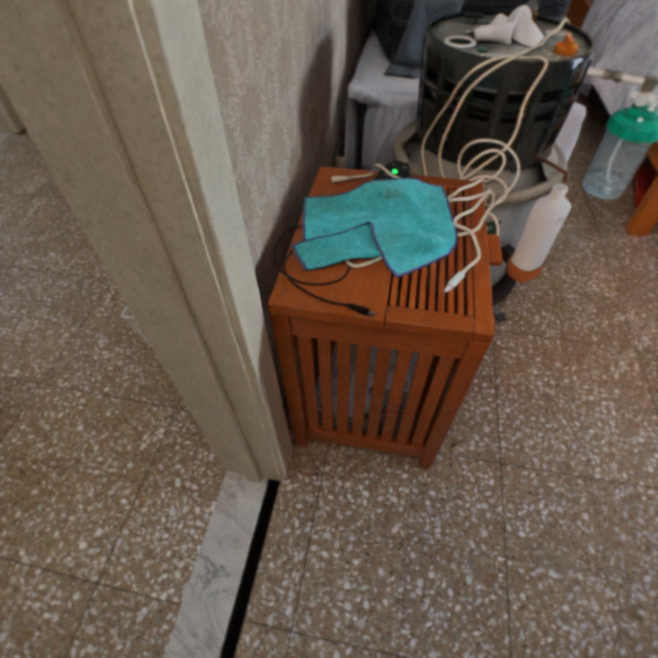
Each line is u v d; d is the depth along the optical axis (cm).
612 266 135.8
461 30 83.4
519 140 80.7
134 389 109.4
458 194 76.7
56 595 80.0
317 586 80.8
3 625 76.8
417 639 75.1
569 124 106.3
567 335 118.3
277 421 77.3
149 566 83.2
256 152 58.6
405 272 63.7
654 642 73.6
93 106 29.9
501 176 86.5
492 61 70.6
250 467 86.6
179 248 41.5
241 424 72.9
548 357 113.6
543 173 95.4
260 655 74.0
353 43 126.7
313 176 97.3
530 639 74.6
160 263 42.0
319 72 88.7
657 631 74.6
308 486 93.0
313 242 67.5
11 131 203.1
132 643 75.2
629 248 141.3
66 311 127.0
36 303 129.4
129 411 105.3
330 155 114.8
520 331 119.4
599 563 82.1
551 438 99.0
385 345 63.1
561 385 108.1
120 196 36.1
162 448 99.1
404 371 68.2
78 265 140.1
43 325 123.7
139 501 91.4
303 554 84.4
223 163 39.4
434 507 89.7
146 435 101.2
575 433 99.7
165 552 84.9
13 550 85.1
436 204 72.5
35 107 32.1
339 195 76.0
